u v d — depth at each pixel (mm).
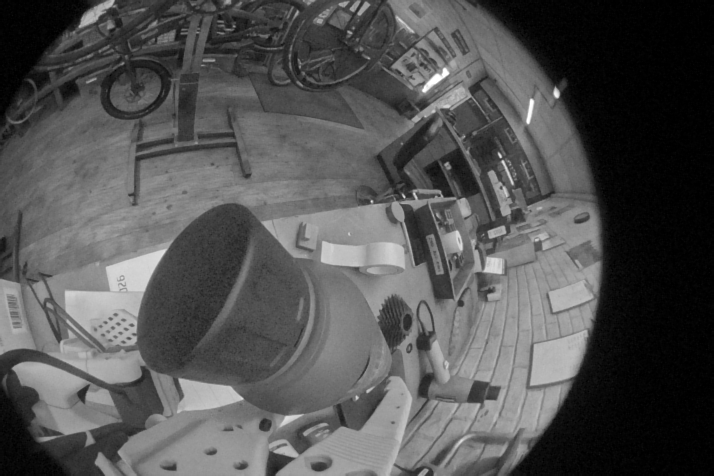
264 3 426
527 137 1308
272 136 1549
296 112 1772
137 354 91
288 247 283
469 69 1519
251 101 1571
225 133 1309
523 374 158
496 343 376
